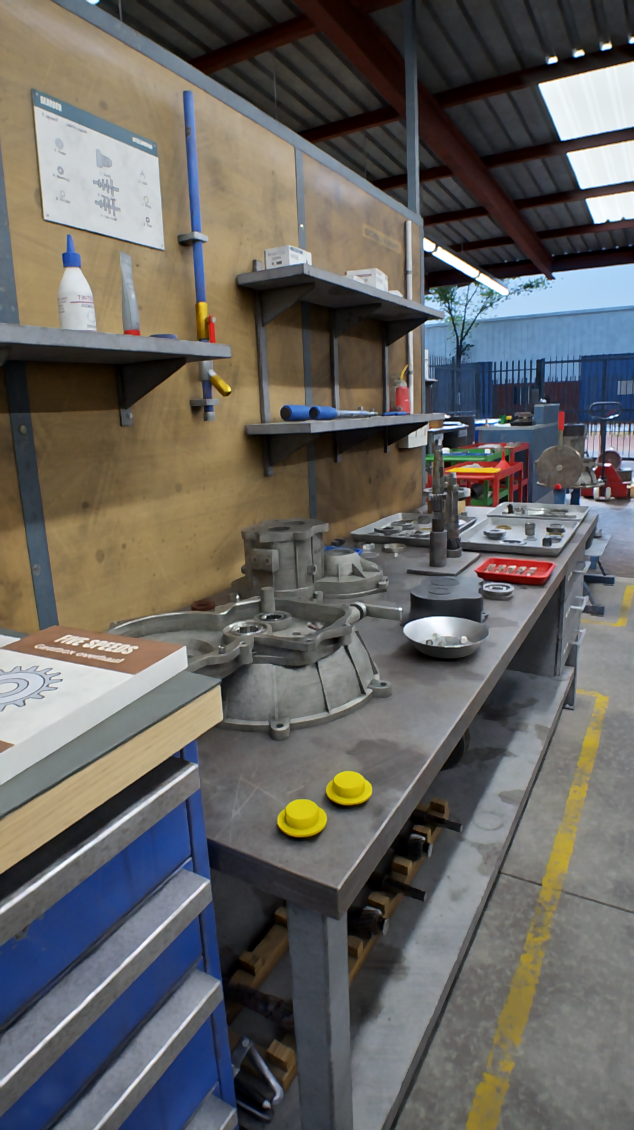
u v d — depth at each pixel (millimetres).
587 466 3732
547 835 1776
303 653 840
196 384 1412
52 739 436
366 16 3361
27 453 1052
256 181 1539
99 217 1134
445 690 956
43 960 445
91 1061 492
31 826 389
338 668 902
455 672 1019
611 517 6540
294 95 4434
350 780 693
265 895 1367
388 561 1770
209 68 3865
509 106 4591
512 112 4683
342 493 2077
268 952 1174
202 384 1386
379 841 645
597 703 2544
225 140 1424
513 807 1632
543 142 5199
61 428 1110
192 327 1385
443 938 1229
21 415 1036
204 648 931
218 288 1450
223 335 1480
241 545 1611
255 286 1517
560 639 2048
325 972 654
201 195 1371
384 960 1185
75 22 1047
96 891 487
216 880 1418
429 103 4343
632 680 2736
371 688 945
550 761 2150
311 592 1415
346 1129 744
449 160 4782
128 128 1175
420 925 1265
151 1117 562
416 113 2408
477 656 1079
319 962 655
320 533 1449
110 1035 510
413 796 728
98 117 1108
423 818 1521
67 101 1052
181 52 3874
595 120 4852
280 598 1038
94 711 473
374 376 2222
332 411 1620
